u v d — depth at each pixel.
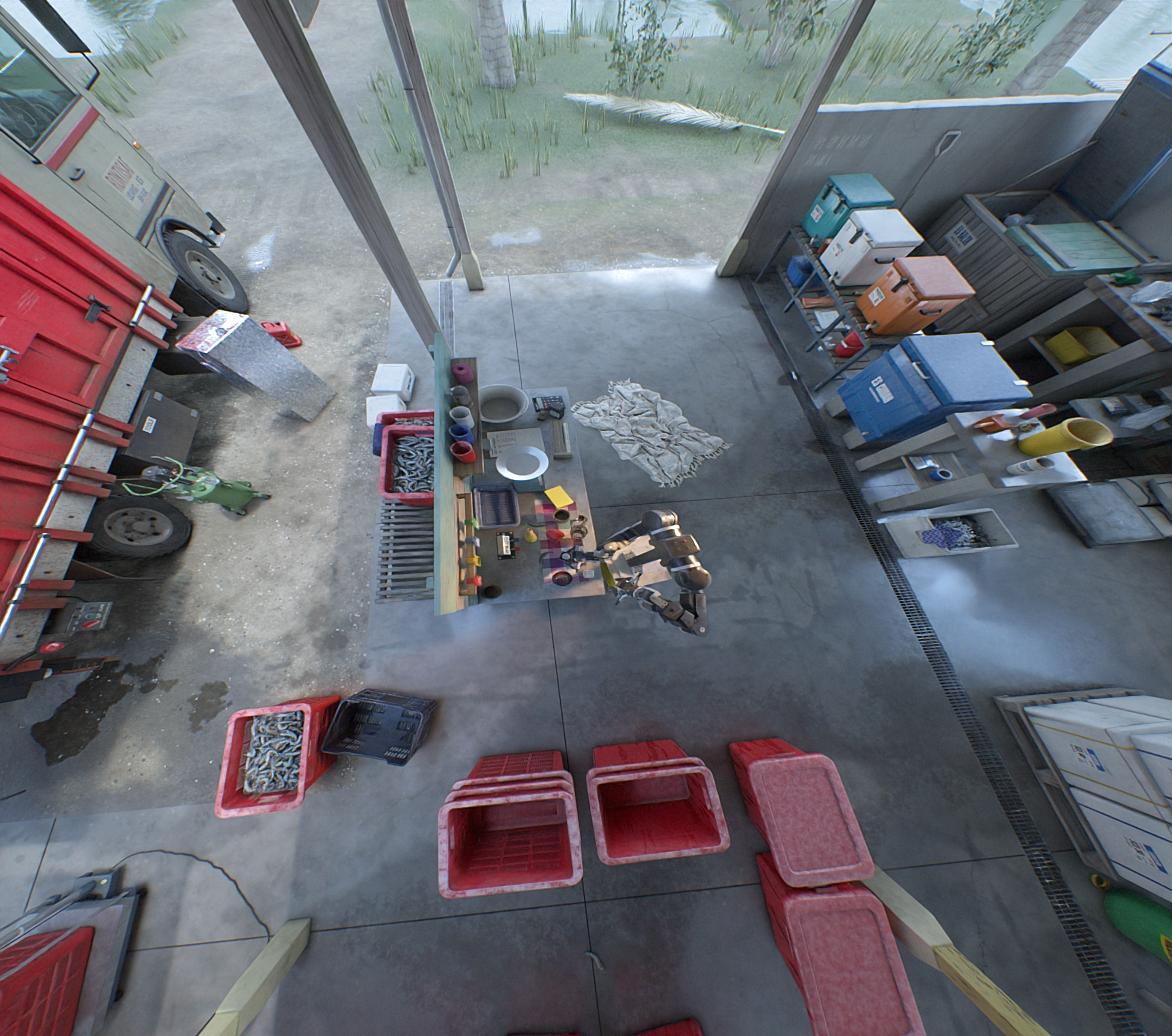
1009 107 2.271
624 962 1.568
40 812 1.779
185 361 2.465
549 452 1.672
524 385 2.849
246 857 1.710
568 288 3.301
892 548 2.312
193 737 1.904
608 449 2.611
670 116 4.326
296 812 1.777
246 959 1.574
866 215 2.268
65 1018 1.391
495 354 2.980
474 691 1.989
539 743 1.891
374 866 1.696
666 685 1.999
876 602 2.177
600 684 2.002
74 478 1.778
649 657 2.056
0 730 1.918
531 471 1.378
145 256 2.337
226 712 1.950
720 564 2.272
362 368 2.921
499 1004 1.519
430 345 1.348
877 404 2.282
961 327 2.835
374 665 2.042
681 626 1.006
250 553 2.304
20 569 1.472
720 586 2.217
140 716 1.943
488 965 1.565
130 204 2.288
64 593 2.205
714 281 3.337
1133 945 1.587
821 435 2.658
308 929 1.599
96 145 2.142
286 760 1.658
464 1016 1.506
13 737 1.905
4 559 1.459
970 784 1.819
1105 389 2.572
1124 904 1.598
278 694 1.984
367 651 2.071
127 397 2.058
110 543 1.911
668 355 2.973
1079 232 2.445
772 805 1.523
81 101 2.096
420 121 2.167
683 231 3.639
